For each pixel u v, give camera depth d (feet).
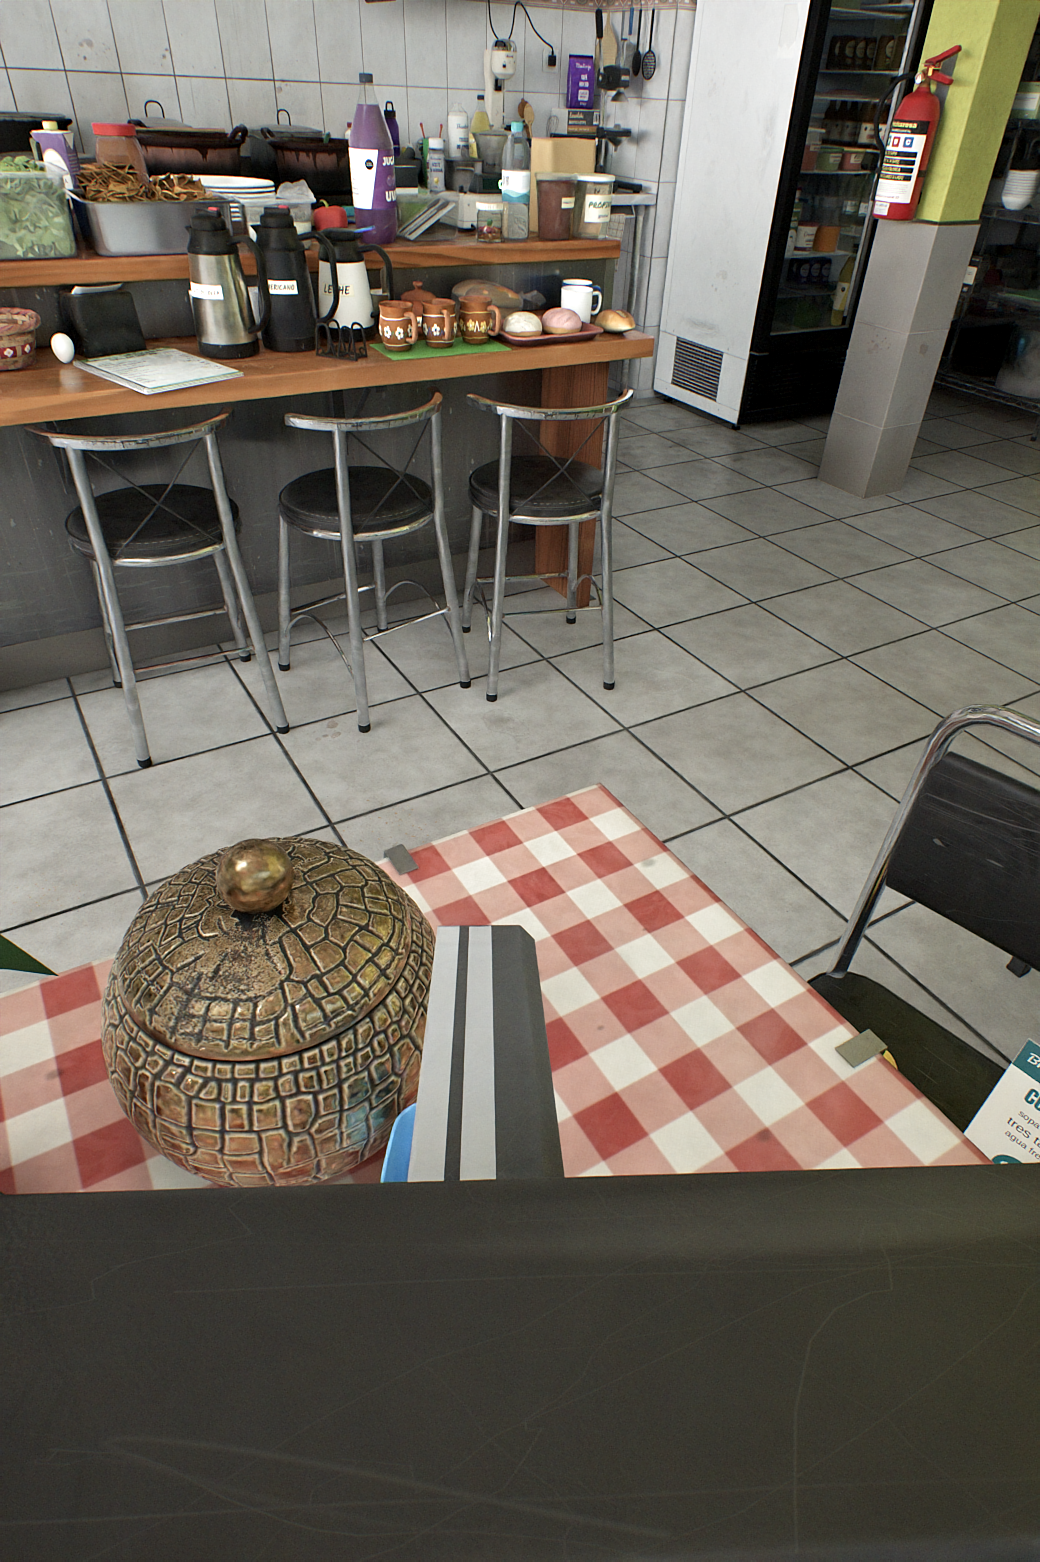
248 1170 1.496
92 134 11.285
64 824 6.256
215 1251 0.174
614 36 13.358
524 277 7.854
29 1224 0.179
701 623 9.009
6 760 6.798
